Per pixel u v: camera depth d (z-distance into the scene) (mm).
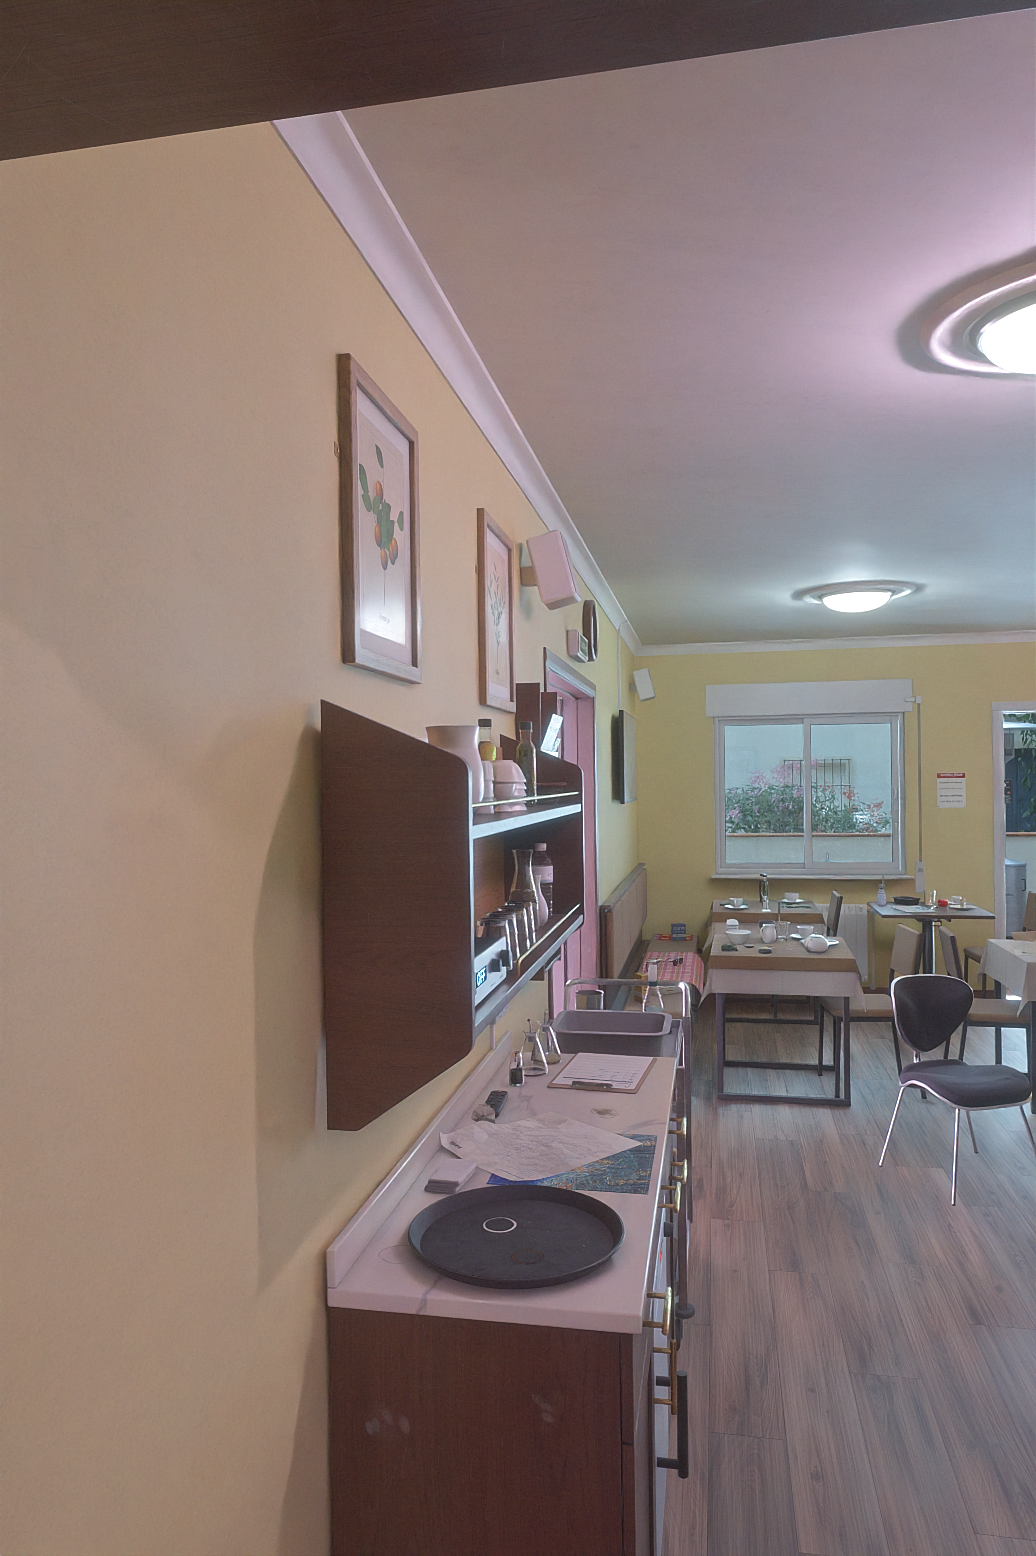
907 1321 3134
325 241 1669
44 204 964
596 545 4487
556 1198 1875
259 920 1396
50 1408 950
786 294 2167
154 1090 1131
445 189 1764
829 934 7320
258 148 1424
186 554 1215
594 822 5233
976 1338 3034
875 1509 2336
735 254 1998
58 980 969
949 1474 2448
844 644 7681
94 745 1030
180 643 1199
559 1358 1520
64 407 989
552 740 3358
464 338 2331
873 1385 2808
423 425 2223
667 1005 5437
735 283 2116
